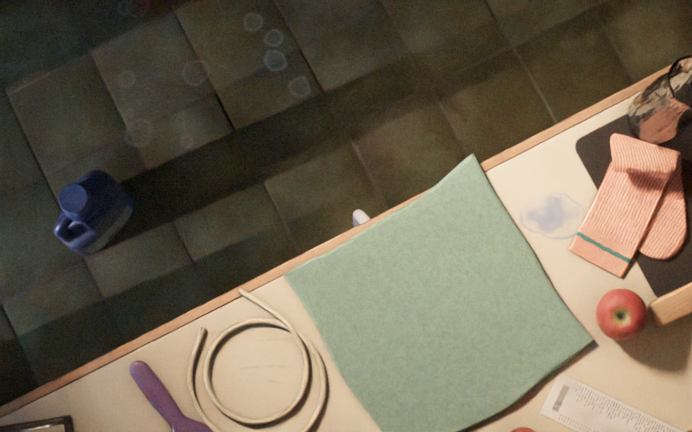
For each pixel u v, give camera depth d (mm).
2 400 2495
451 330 1624
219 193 2573
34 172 2577
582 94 2612
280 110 2602
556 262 1643
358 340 1621
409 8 2642
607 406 1610
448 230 1646
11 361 2509
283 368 1618
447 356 1618
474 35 2633
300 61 2621
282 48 2626
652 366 1620
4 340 2516
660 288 1636
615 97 1683
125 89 2609
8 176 2576
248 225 2561
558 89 2613
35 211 2563
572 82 2616
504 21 2639
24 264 2544
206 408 1608
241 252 2551
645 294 1637
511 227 1646
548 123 2601
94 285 2538
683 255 1643
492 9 2644
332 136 2594
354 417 1607
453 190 1654
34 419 1604
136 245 2552
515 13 2642
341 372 1612
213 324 1627
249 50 2625
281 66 2619
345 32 2632
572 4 2647
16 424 1598
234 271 2544
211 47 2625
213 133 2593
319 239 2556
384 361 1616
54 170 2579
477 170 1659
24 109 2601
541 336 1623
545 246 1647
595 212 1649
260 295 1634
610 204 1649
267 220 2562
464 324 1625
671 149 1669
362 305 1629
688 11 2647
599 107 1680
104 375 1615
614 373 1618
